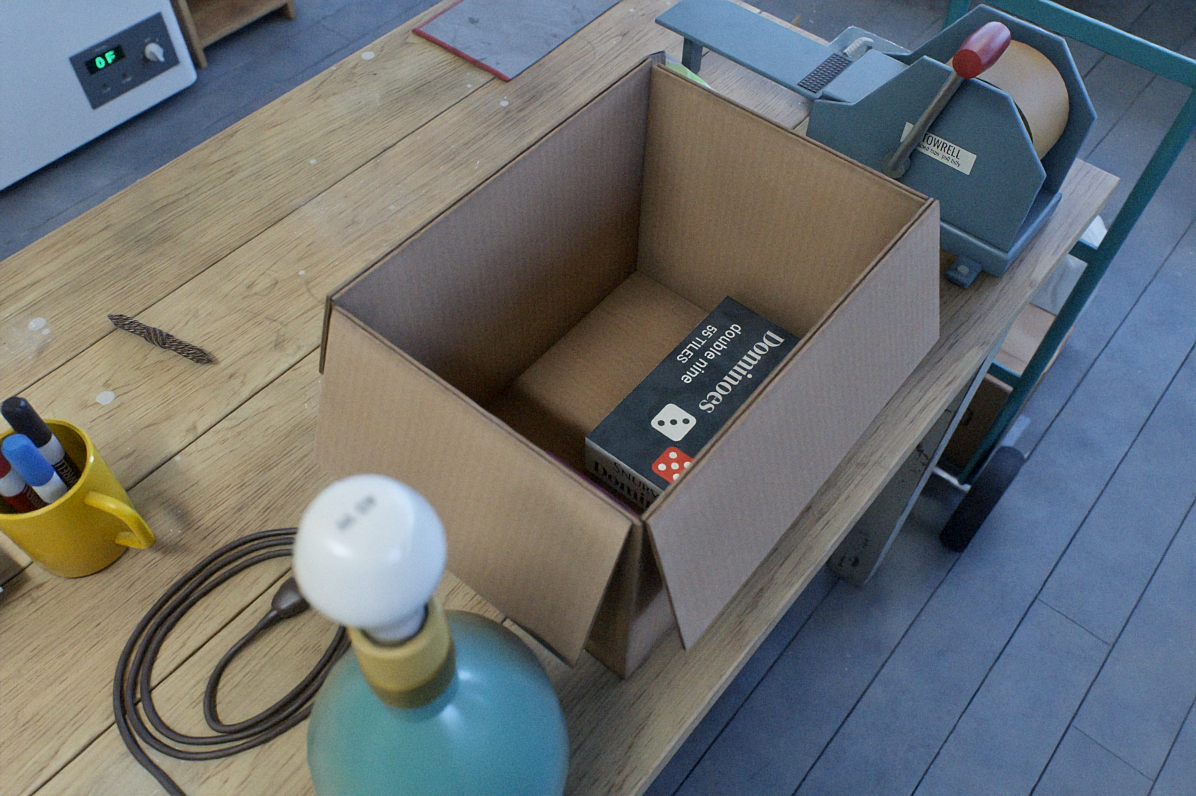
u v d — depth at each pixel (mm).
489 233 690
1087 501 1768
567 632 570
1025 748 1507
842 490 792
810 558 755
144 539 702
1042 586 1682
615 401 834
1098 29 1138
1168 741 1518
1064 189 1008
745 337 814
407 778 464
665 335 878
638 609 606
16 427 657
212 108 2363
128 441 805
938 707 1542
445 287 682
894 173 920
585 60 1119
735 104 720
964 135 861
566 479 528
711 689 694
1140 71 2524
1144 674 1580
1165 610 1646
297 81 2430
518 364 834
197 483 783
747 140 729
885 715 1533
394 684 420
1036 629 1621
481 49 1122
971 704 1545
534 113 1062
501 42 1132
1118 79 2502
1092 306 2044
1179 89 2483
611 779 656
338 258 931
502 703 486
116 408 824
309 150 1020
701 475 531
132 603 723
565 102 1074
